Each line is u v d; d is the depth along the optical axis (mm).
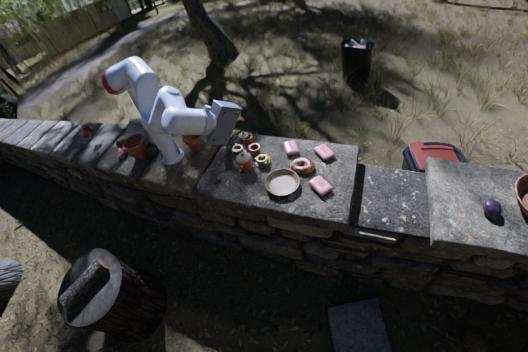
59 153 1664
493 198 770
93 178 1722
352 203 999
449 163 933
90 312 1023
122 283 1135
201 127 652
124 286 1144
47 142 1873
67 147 1695
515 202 736
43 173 2627
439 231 748
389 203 958
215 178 1143
